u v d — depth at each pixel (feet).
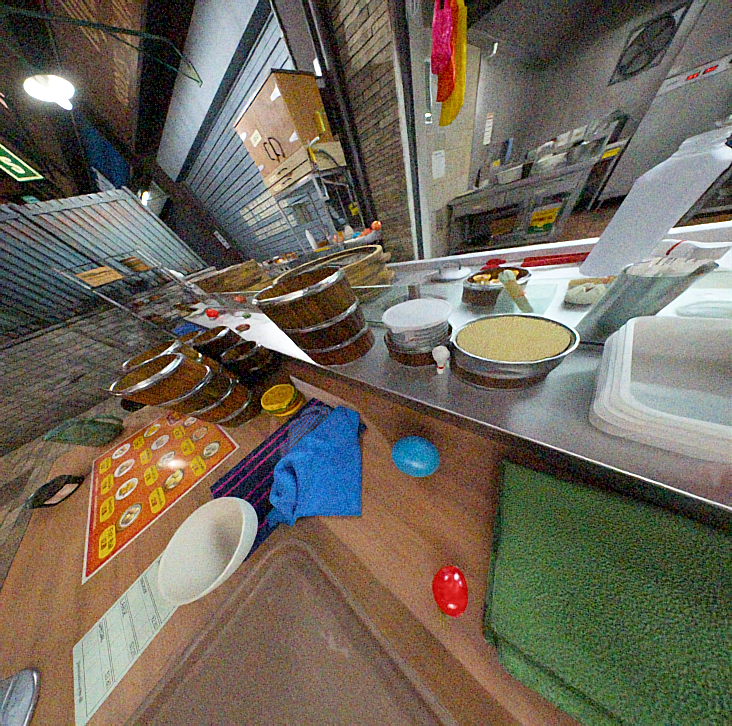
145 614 0.803
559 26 6.599
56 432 1.713
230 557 0.846
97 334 7.570
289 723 0.532
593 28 7.247
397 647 0.581
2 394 6.606
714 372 0.606
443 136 5.711
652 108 6.989
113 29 3.977
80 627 0.831
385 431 1.137
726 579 0.491
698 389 0.583
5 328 6.324
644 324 0.661
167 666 0.679
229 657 0.649
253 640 0.663
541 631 0.505
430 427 1.079
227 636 0.687
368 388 1.265
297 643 0.632
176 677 0.627
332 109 4.171
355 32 3.284
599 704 0.430
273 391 1.483
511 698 0.482
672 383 0.615
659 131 7.261
